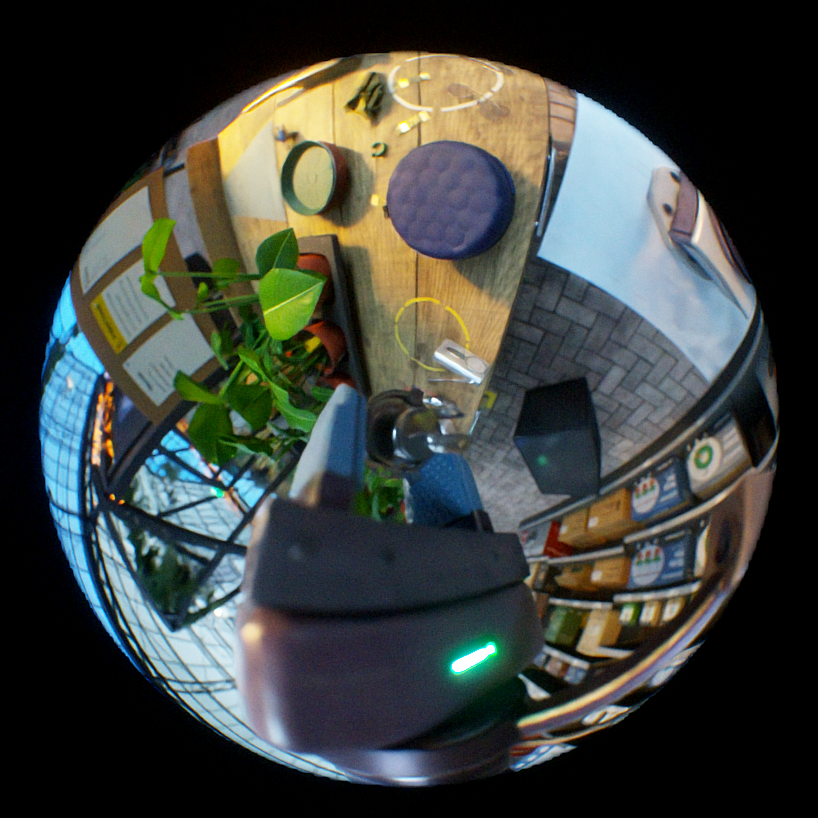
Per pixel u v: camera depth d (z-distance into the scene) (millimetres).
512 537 76
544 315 919
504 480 2197
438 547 51
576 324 852
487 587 51
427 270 346
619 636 603
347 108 123
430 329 443
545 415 1038
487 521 82
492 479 2312
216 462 351
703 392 531
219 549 1096
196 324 528
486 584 52
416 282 376
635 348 722
